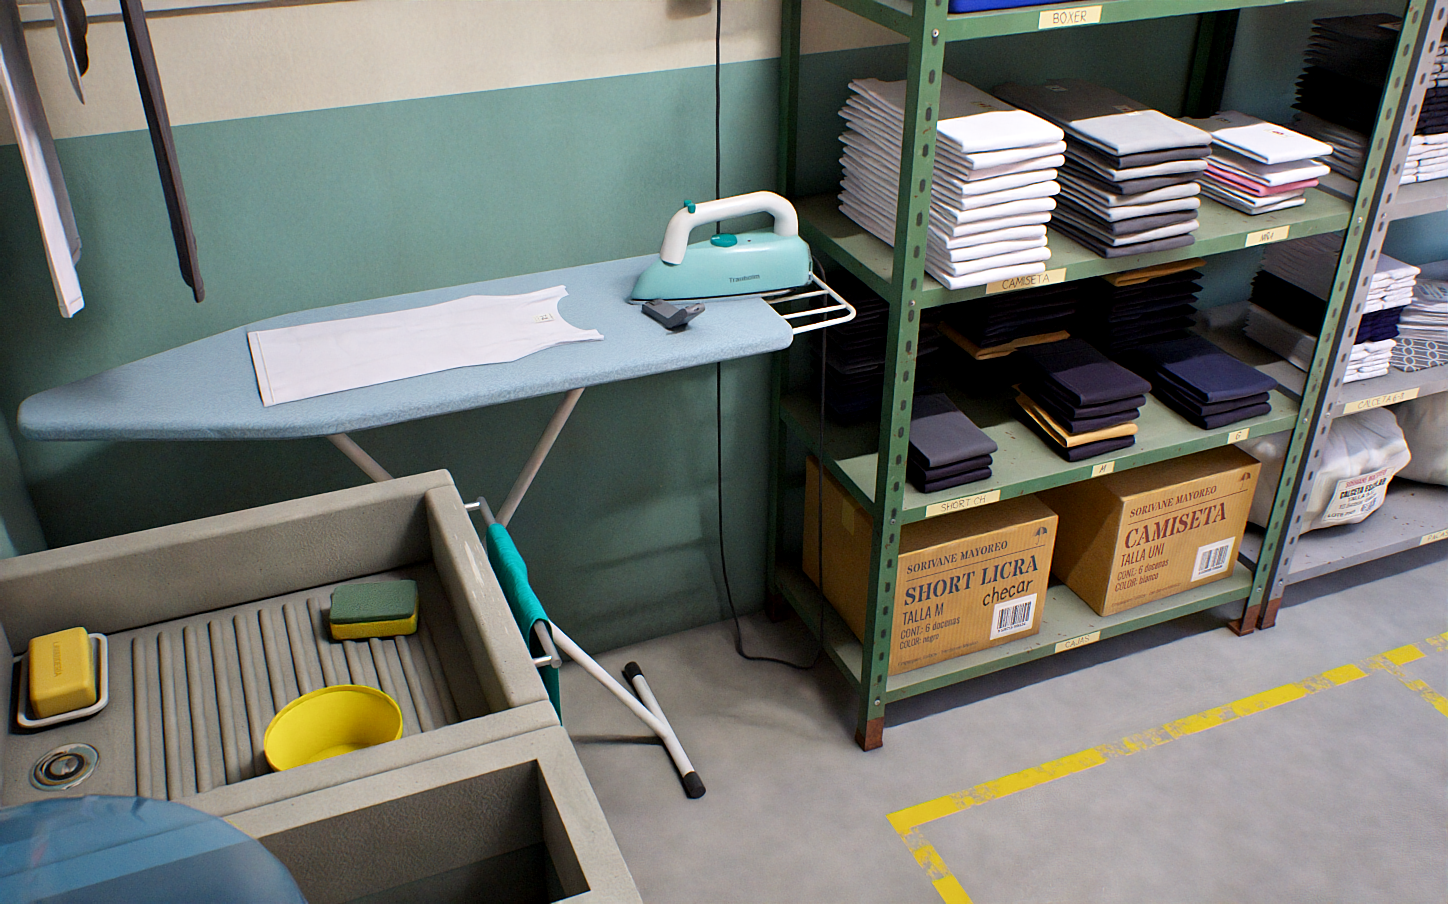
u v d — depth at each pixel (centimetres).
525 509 237.2
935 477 213.0
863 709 233.0
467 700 139.0
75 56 144.0
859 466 222.6
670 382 235.7
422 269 207.3
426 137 197.3
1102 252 200.7
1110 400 219.8
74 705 136.6
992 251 190.5
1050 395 227.1
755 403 245.2
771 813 223.8
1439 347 258.6
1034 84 234.1
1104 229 198.6
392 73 190.8
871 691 229.1
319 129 190.8
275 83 185.4
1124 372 224.6
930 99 175.1
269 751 123.5
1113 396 219.3
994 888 209.7
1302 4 248.3
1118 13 180.1
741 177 220.9
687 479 247.9
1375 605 271.9
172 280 193.3
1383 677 252.6
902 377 196.8
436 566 157.6
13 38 146.8
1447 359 254.2
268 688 140.9
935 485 214.4
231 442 209.3
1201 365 237.4
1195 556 251.3
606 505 243.6
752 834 219.8
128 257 189.3
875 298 222.7
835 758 235.0
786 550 266.5
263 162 190.0
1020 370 235.3
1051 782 229.5
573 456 235.5
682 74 207.9
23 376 191.9
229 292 197.4
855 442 229.5
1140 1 180.5
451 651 145.9
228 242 193.7
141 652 145.5
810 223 214.3
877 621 220.9
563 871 114.9
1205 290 275.7
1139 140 192.3
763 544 263.3
